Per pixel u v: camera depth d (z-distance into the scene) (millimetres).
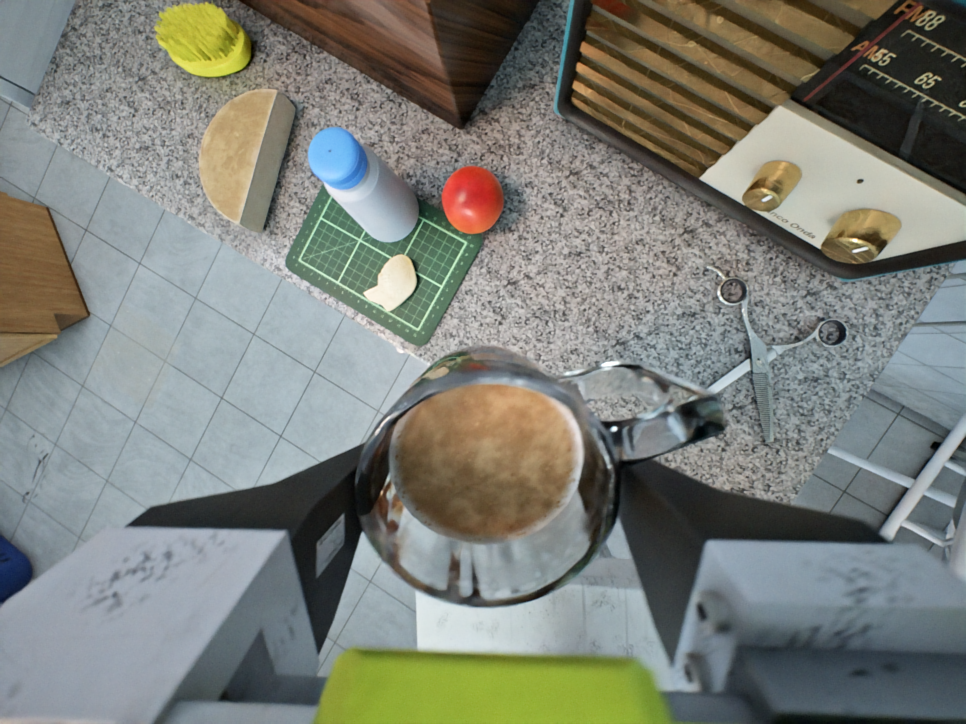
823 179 222
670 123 251
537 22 320
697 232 306
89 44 380
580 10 210
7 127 1449
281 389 1318
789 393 300
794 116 198
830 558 58
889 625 51
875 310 290
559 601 360
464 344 335
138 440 1403
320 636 77
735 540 64
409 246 337
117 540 63
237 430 1346
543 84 320
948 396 864
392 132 339
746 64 189
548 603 361
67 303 1360
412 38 244
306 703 52
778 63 178
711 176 276
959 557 295
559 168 320
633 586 354
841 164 206
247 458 1343
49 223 1412
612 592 353
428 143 335
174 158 370
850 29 152
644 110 262
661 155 285
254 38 355
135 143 375
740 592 53
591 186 317
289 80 351
